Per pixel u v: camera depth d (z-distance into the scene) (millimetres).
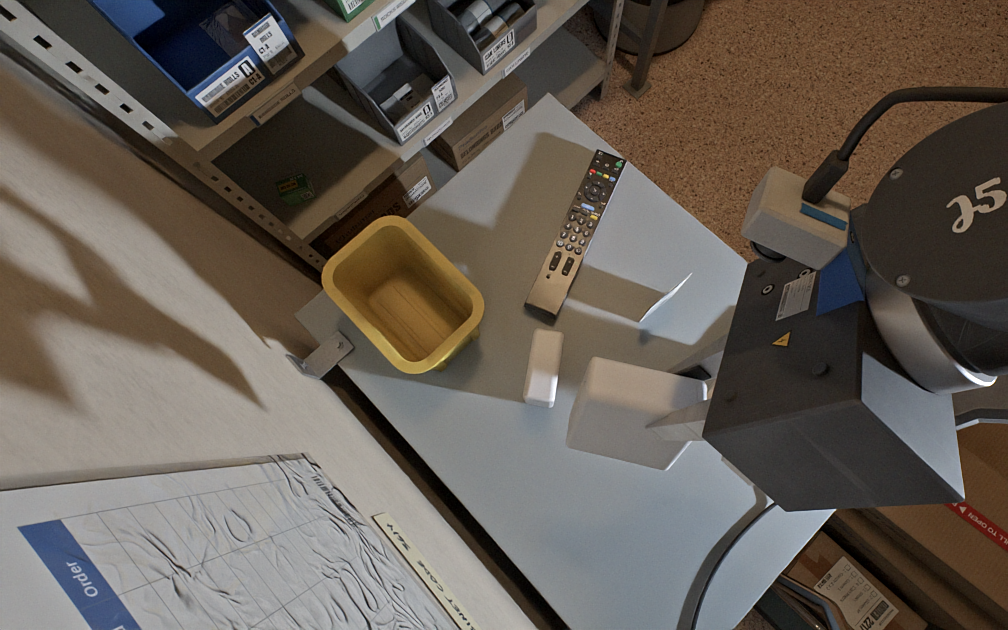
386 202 1492
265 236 1345
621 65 1965
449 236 663
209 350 422
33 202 389
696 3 1828
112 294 366
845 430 193
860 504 218
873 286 216
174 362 356
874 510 1065
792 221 199
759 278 292
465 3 1383
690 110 1907
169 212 698
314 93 1339
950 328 195
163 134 821
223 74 841
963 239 148
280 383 497
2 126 470
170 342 376
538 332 544
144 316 377
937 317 197
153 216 617
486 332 631
